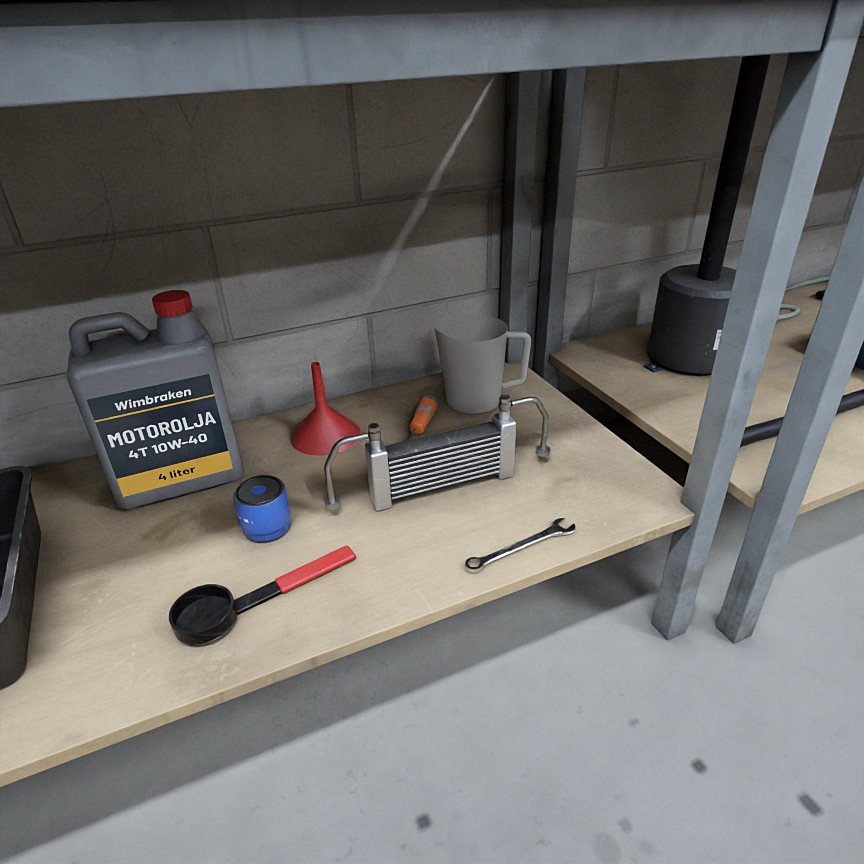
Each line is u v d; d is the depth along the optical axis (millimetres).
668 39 500
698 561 920
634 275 1362
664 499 901
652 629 1026
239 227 982
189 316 845
